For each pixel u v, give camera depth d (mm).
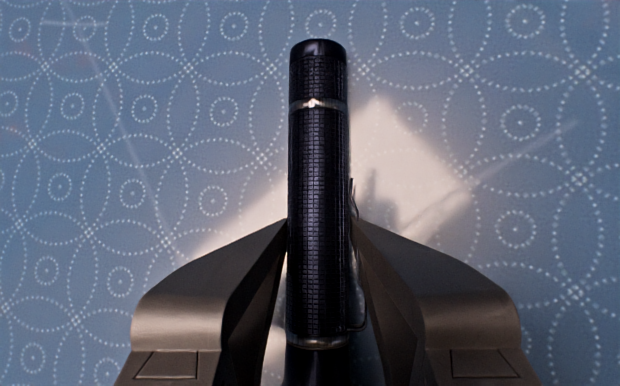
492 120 143
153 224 169
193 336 69
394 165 149
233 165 164
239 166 163
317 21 163
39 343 174
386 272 93
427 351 68
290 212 133
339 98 135
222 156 165
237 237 160
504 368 64
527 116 141
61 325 173
